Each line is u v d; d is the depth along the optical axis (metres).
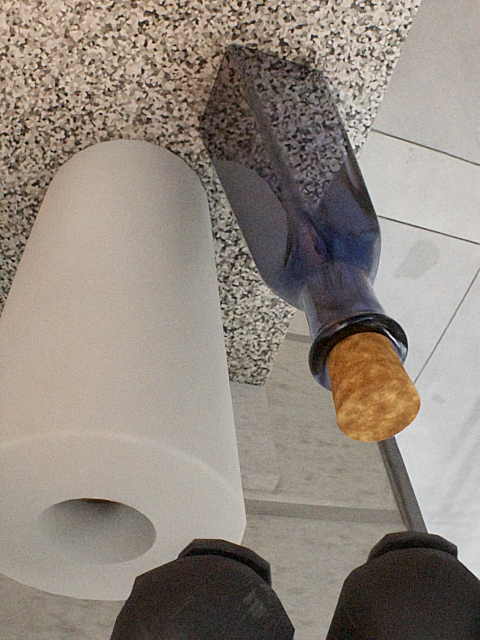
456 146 1.328
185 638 0.068
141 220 0.275
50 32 0.305
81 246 0.252
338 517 0.426
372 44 0.327
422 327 1.651
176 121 0.346
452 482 2.120
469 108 1.271
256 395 0.470
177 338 0.222
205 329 0.245
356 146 0.366
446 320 1.644
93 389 0.186
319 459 0.464
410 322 1.636
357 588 0.082
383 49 0.329
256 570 0.086
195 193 0.342
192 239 0.293
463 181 1.385
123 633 0.073
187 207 0.314
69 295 0.225
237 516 0.203
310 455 0.465
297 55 0.328
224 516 0.202
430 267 1.531
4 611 0.299
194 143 0.356
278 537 0.396
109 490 0.188
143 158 0.330
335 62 0.332
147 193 0.298
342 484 0.450
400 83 1.228
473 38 1.170
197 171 0.367
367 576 0.083
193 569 0.076
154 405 0.189
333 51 0.328
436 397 1.830
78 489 0.187
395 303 1.591
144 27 0.310
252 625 0.071
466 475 2.105
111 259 0.244
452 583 0.077
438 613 0.074
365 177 1.361
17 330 0.219
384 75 0.339
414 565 0.080
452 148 1.330
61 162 0.354
